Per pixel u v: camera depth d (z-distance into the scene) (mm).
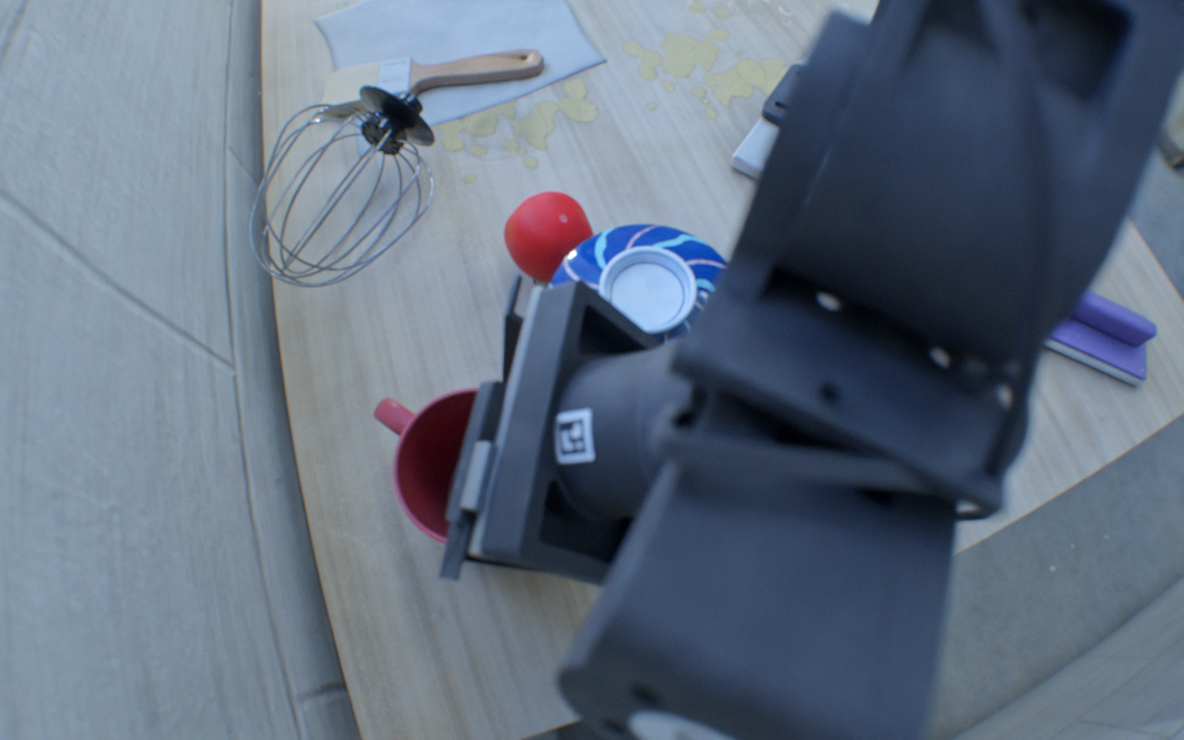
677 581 90
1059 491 368
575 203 392
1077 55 80
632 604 87
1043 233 66
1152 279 432
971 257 87
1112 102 73
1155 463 1205
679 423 148
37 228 211
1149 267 437
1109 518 1163
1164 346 408
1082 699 878
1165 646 866
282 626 323
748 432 114
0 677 132
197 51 432
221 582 280
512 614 350
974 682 1052
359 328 425
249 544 323
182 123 382
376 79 502
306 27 565
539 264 386
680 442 97
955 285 91
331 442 393
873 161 87
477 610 351
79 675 165
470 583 358
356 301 434
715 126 491
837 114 96
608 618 86
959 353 111
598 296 221
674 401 163
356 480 383
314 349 420
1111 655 971
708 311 114
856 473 98
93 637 179
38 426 187
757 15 550
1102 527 1156
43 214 217
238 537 314
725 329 111
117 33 305
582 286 214
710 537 97
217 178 427
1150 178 1549
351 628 346
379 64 510
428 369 412
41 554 169
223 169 442
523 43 535
